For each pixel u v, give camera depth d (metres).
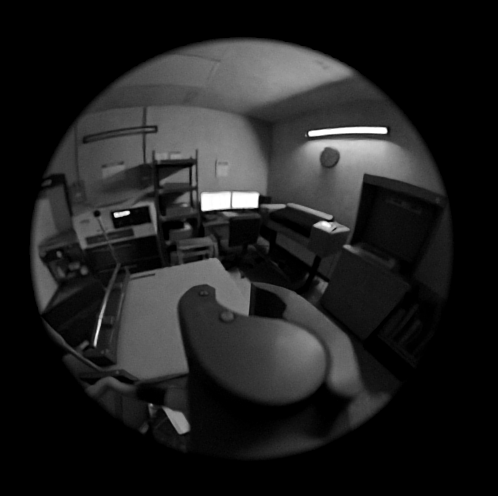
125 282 0.622
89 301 0.919
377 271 0.971
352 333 1.264
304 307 0.076
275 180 2.779
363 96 0.785
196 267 0.863
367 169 1.223
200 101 1.532
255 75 0.935
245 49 0.547
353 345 1.134
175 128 1.759
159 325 0.484
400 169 0.874
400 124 0.656
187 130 1.862
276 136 2.400
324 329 0.054
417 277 0.892
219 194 2.418
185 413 0.215
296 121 1.878
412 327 0.659
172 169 2.079
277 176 2.698
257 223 1.827
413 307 0.677
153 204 1.712
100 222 0.530
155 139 1.706
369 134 1.014
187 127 1.835
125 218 1.408
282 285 2.070
